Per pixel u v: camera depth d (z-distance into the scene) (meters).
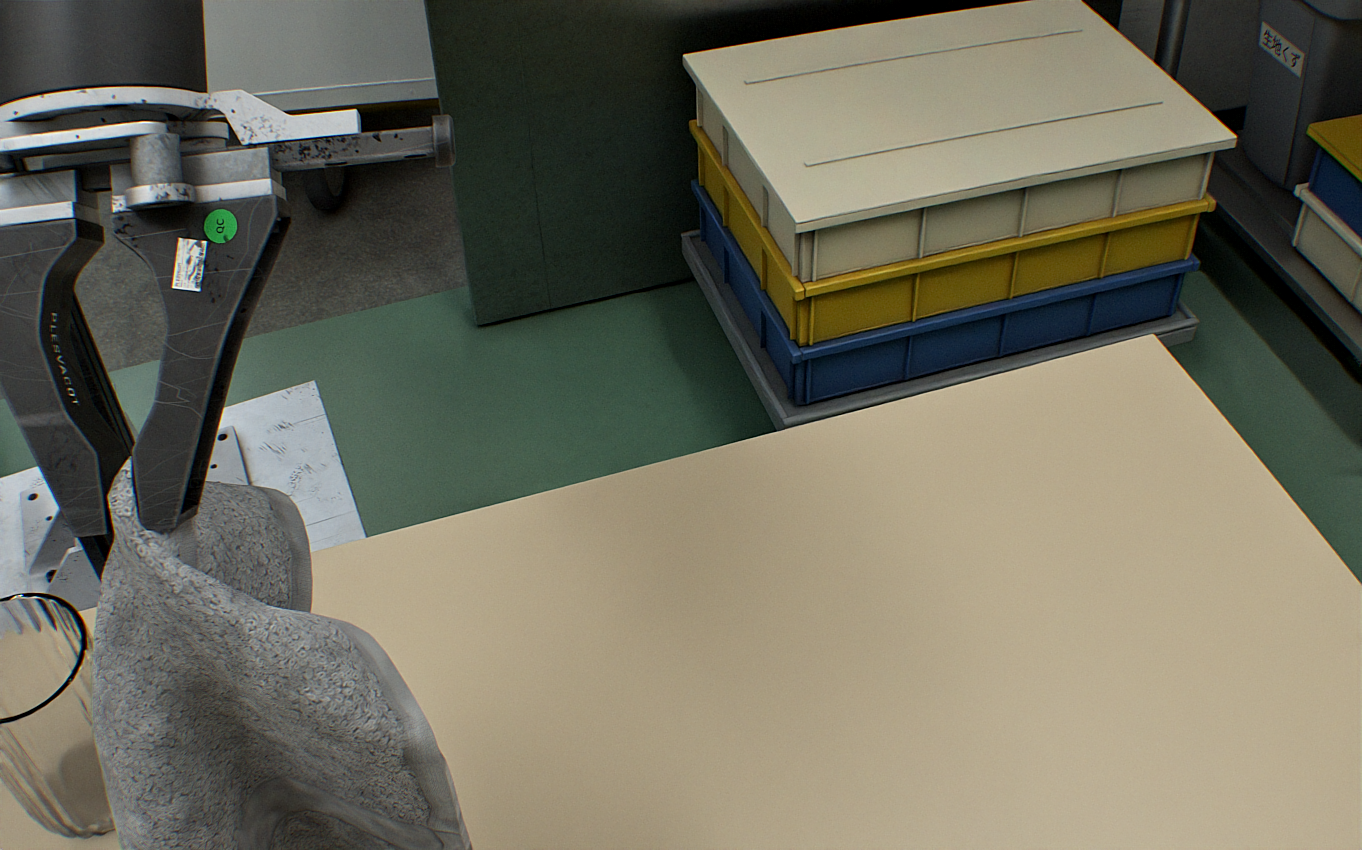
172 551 0.321
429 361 1.941
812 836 0.553
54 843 0.550
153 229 0.313
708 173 1.795
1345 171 1.679
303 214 2.218
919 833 0.552
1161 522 0.671
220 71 1.911
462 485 1.766
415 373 1.924
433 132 0.328
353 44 1.899
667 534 0.675
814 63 1.689
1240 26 2.106
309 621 0.345
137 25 0.299
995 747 0.581
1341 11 1.663
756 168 1.531
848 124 1.583
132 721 0.340
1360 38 1.727
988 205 1.537
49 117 0.301
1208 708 0.590
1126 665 0.609
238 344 0.340
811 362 1.620
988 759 0.577
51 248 0.309
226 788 0.375
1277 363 1.901
